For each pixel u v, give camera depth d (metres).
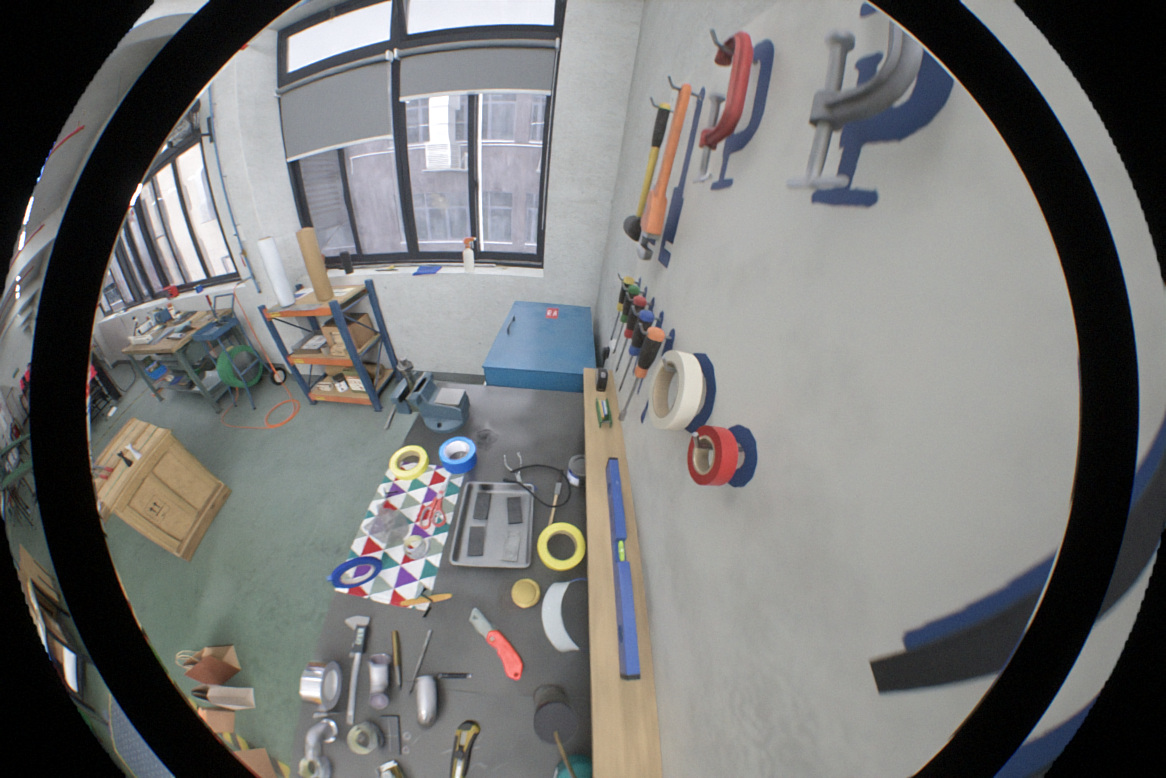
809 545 0.159
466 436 0.907
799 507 0.176
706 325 0.348
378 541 0.597
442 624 0.491
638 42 0.816
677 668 0.297
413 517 0.667
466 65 0.960
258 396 1.874
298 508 1.284
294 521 1.219
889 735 0.052
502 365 1.163
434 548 0.617
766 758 0.116
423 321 1.974
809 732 0.098
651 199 0.435
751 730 0.145
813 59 0.108
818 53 0.100
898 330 0.108
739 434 0.265
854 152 0.111
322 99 0.892
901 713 0.054
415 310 1.904
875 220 0.112
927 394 0.092
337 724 0.273
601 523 0.573
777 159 0.189
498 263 1.909
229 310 1.587
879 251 0.114
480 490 0.762
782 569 0.179
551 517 0.724
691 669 0.265
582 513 0.756
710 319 0.337
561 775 0.273
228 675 0.485
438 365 2.271
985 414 0.062
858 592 0.112
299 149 1.071
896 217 0.097
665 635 0.354
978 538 0.056
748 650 0.188
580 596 0.587
